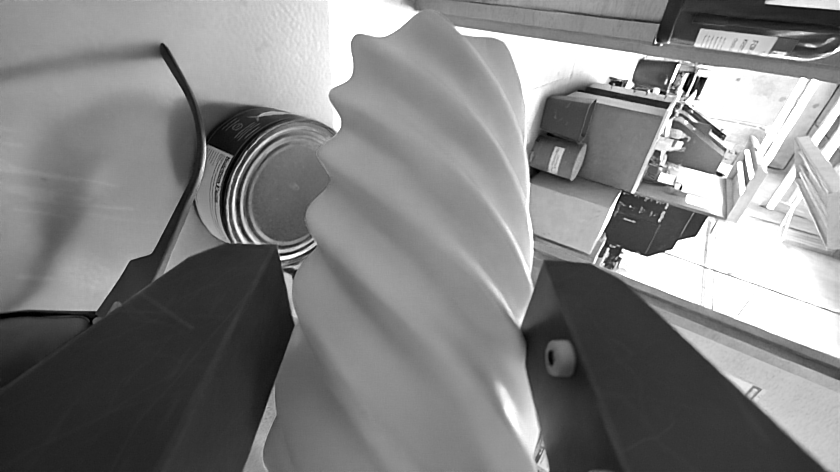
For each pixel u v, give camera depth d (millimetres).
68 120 142
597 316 67
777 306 7559
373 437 70
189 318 60
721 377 59
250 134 177
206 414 52
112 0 140
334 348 78
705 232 9930
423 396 75
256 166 183
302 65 216
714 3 917
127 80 152
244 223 189
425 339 75
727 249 9287
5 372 122
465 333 83
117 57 147
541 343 78
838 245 3805
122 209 168
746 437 52
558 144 3638
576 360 62
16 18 123
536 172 4215
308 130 200
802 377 1374
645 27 1194
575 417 61
